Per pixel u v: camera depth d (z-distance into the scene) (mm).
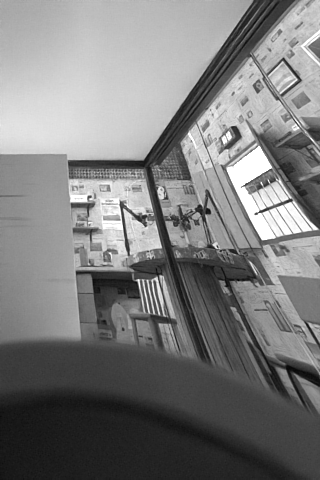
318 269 3290
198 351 1154
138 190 5009
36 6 798
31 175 663
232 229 3991
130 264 2934
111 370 179
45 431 171
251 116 3786
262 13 791
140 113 1205
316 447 183
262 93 3616
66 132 1313
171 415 177
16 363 178
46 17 827
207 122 4702
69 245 581
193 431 177
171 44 915
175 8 812
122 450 171
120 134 1331
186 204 4903
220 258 2611
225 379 184
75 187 5000
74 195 4738
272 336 3982
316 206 3153
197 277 2756
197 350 1155
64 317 522
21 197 633
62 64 977
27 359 178
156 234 4611
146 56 954
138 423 174
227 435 178
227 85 4239
